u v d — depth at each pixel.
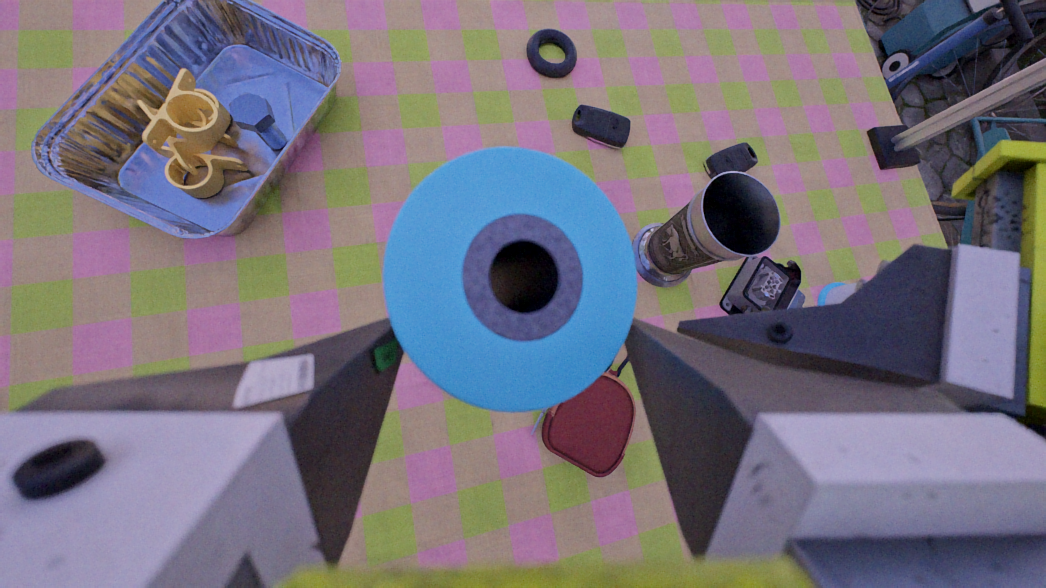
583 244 0.098
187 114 0.329
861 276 0.475
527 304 0.110
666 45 0.487
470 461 0.347
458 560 0.330
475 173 0.089
